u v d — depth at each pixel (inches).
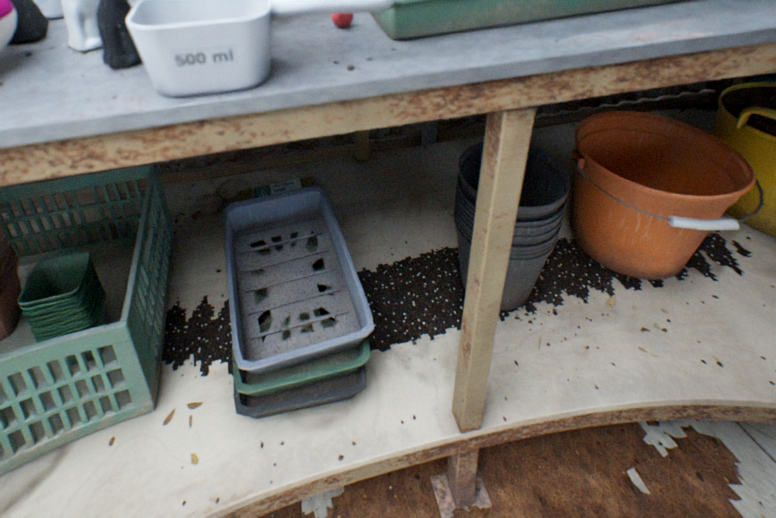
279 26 21.92
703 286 39.79
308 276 36.08
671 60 19.82
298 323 32.73
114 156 16.78
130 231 44.43
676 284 39.83
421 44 19.61
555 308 37.98
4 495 30.80
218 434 31.34
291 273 36.38
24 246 42.70
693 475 37.32
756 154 42.14
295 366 32.50
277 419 31.86
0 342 37.58
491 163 21.40
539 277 40.41
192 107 16.24
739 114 43.93
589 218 40.54
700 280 40.23
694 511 36.04
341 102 17.61
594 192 38.94
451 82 17.89
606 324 36.84
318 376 29.85
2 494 30.86
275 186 48.87
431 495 35.06
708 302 38.67
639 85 20.11
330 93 17.07
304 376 29.90
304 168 53.96
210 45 15.45
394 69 17.78
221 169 58.44
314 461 29.89
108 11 17.70
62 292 35.50
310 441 30.74
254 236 39.71
